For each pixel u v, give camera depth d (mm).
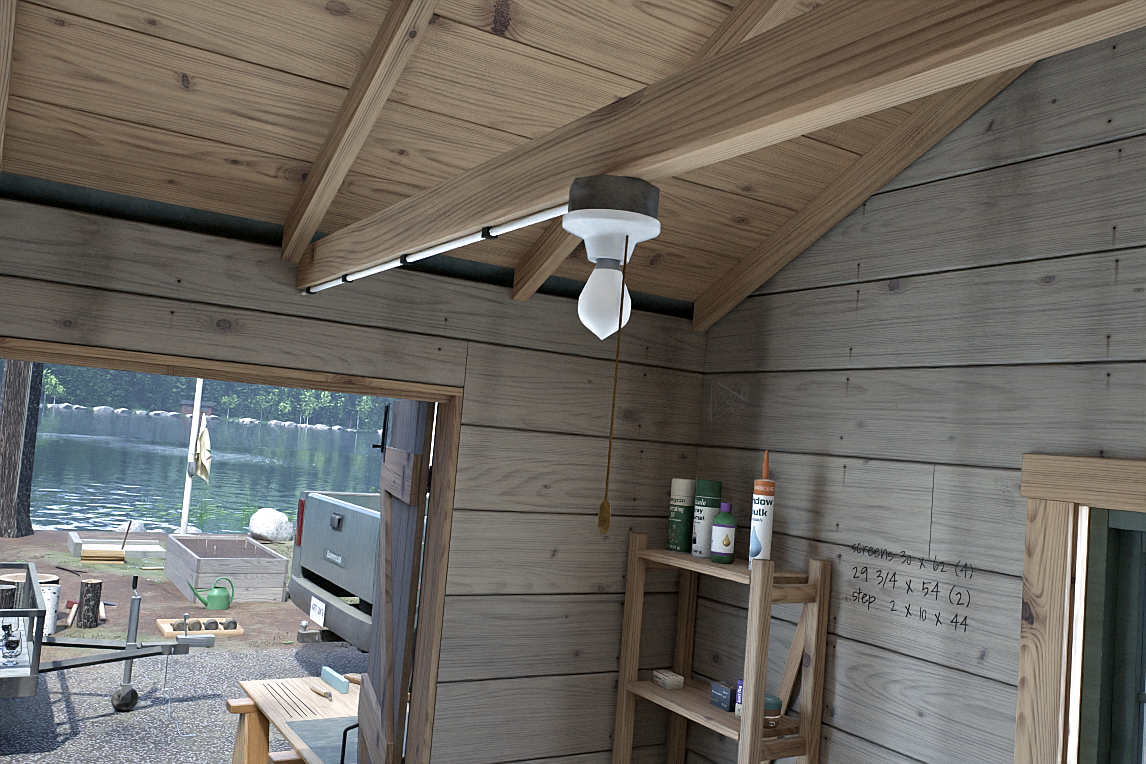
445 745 2310
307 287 2086
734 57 888
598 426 2554
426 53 1747
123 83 1698
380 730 2499
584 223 1037
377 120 1880
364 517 6039
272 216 2090
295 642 7994
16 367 12697
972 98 1992
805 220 2373
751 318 2594
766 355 2528
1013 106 1976
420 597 2386
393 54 1637
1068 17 605
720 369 2682
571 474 2507
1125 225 1751
